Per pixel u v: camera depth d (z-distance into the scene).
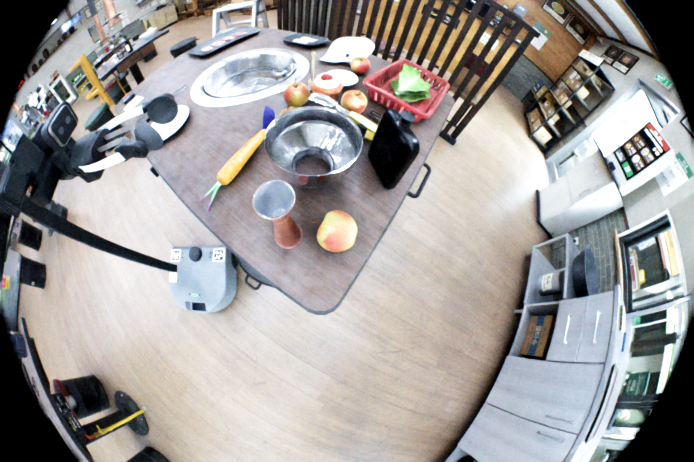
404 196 0.371
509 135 1.885
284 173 0.258
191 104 0.383
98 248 0.279
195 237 0.937
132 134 0.324
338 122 0.313
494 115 1.986
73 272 0.554
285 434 0.645
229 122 0.373
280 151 0.307
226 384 0.701
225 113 0.382
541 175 1.773
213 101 0.390
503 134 1.845
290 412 0.708
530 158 1.835
